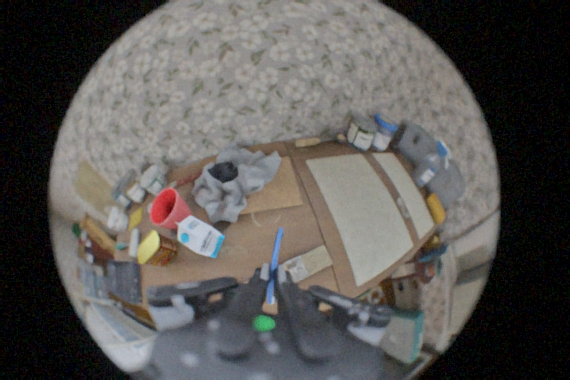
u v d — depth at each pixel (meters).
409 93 0.252
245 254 0.281
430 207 0.276
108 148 0.207
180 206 0.263
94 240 0.446
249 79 0.276
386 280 0.607
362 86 0.301
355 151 0.440
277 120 0.432
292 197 0.345
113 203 0.453
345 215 0.313
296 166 0.404
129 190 0.305
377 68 0.207
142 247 0.207
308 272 0.242
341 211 0.319
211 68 0.210
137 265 0.237
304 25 0.114
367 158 0.420
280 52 0.207
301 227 0.306
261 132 0.466
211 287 0.057
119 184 0.294
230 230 0.312
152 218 0.236
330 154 0.430
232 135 0.446
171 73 0.166
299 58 0.227
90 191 0.245
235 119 0.392
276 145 0.464
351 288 0.222
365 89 0.311
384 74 0.220
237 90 0.300
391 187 0.348
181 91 0.235
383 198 0.329
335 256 0.265
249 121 0.413
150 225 0.325
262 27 0.121
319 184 0.365
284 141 0.476
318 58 0.224
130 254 0.232
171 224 0.247
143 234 0.308
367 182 0.362
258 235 0.303
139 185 0.347
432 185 0.295
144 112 0.220
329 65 0.244
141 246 0.206
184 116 0.314
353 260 0.254
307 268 0.246
